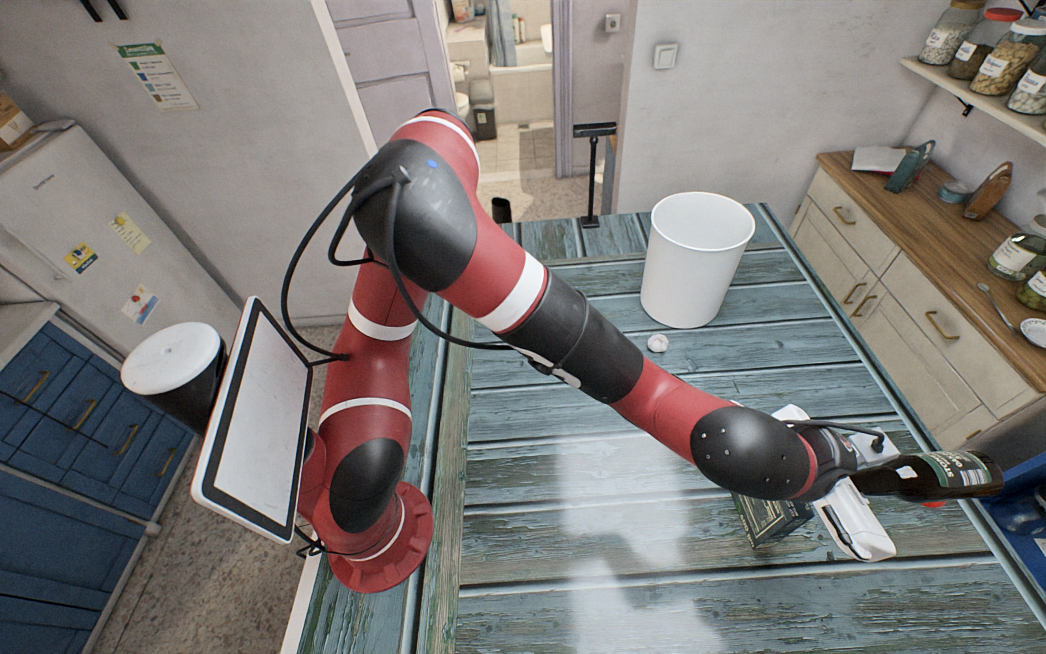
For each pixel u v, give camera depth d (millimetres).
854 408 968
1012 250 1181
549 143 3734
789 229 2006
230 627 1525
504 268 393
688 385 544
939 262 1286
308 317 2423
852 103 1646
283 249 2058
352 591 797
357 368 653
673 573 780
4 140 1364
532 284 412
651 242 1045
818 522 819
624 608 750
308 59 1456
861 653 690
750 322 1151
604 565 795
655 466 911
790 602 740
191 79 1487
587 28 2621
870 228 1520
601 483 895
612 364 481
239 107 1563
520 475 917
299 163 1735
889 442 501
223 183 1787
